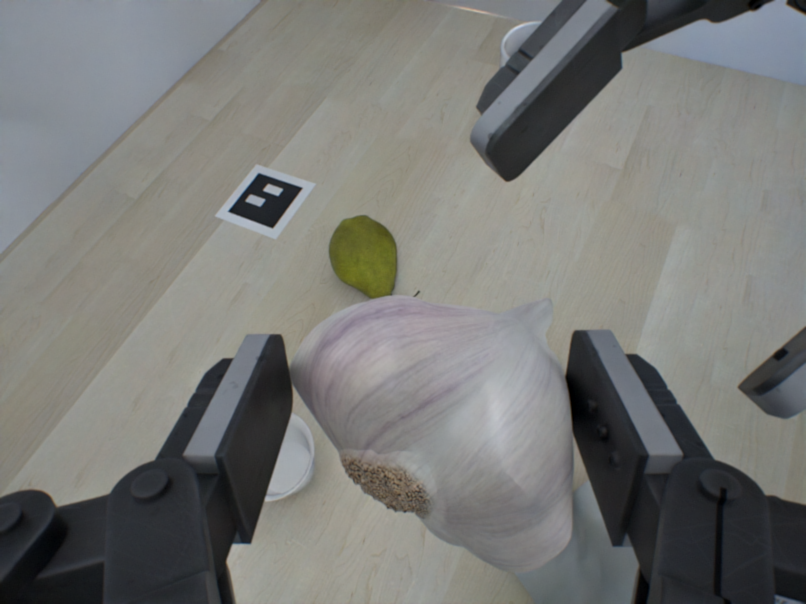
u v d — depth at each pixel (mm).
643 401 85
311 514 421
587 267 513
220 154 644
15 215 596
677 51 654
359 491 427
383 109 657
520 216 552
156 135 674
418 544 403
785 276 488
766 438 417
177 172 635
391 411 94
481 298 507
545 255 525
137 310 538
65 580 67
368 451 101
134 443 466
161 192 621
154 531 66
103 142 663
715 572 58
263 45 751
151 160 651
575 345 106
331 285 531
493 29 720
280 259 554
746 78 627
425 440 97
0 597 60
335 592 391
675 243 518
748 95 612
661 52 664
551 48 104
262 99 690
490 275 519
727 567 58
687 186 552
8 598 61
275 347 106
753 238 512
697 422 429
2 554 63
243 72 724
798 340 90
